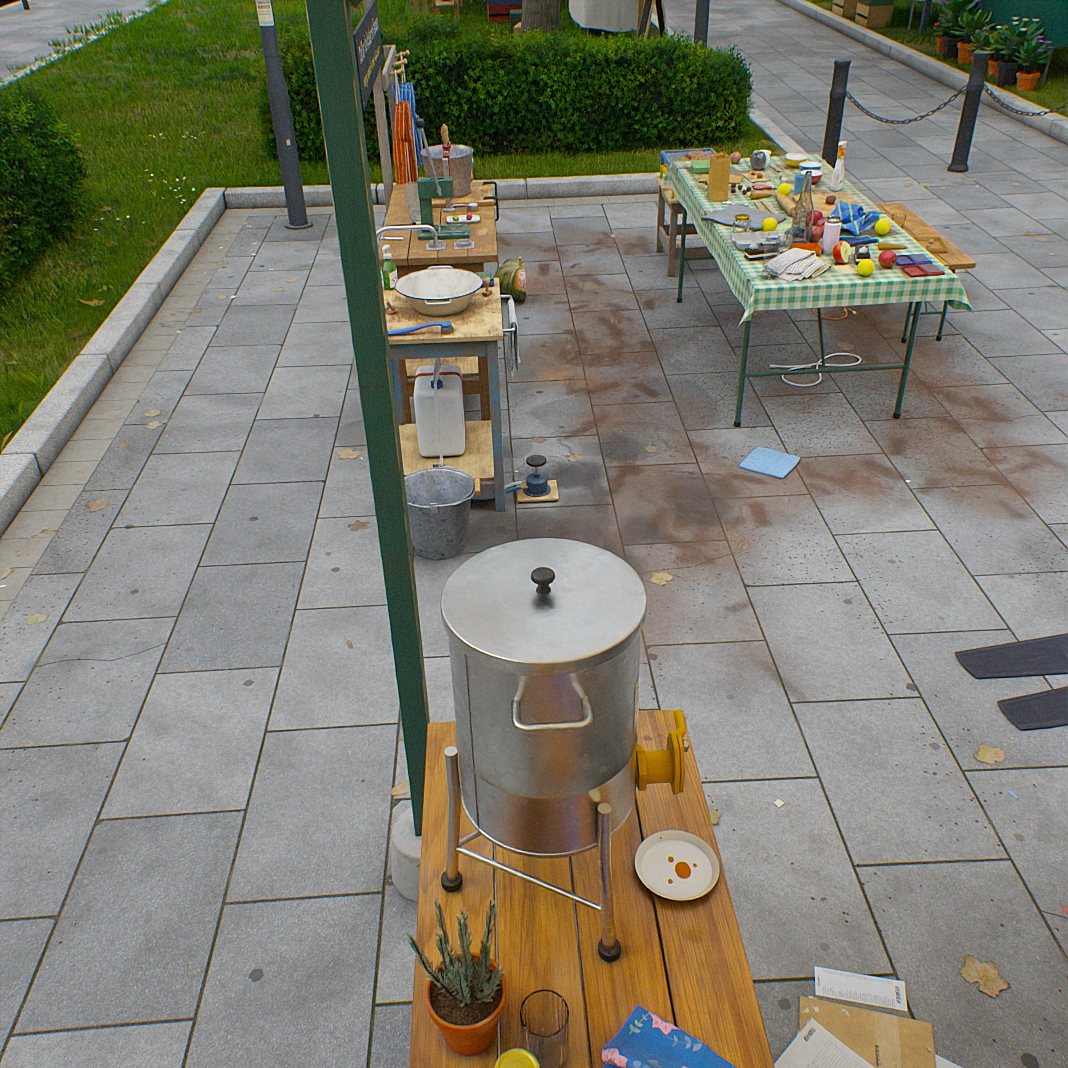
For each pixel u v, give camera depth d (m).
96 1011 2.389
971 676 3.243
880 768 2.931
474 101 8.185
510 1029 1.469
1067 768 2.920
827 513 4.051
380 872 2.675
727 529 3.972
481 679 1.315
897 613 3.515
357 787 2.919
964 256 5.129
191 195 7.650
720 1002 1.495
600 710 1.333
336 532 4.030
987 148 8.592
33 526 4.120
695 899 1.638
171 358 5.482
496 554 1.451
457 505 3.713
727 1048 1.439
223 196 7.719
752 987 1.513
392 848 2.599
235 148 8.813
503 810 1.427
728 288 6.149
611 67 8.086
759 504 4.118
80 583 3.790
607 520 4.049
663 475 4.334
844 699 3.168
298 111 8.154
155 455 4.593
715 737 3.043
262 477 4.406
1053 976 2.400
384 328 1.848
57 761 3.045
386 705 3.195
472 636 1.300
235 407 4.980
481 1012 1.405
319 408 4.952
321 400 5.025
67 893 2.661
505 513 4.115
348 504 4.204
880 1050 2.255
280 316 5.958
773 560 3.792
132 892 2.653
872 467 4.336
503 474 4.030
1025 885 2.604
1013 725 3.063
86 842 2.792
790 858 2.680
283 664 3.374
